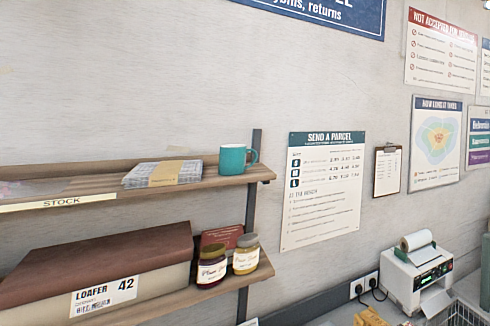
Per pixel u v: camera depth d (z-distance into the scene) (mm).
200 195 1028
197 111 1021
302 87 1287
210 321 1050
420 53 1815
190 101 1007
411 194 1771
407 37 1735
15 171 725
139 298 705
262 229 1173
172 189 753
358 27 1486
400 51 1702
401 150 1685
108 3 868
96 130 852
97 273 652
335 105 1403
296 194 1266
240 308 1059
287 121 1241
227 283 796
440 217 1968
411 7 1758
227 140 1085
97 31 852
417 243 1520
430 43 1881
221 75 1071
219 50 1066
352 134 1466
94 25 848
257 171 958
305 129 1298
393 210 1669
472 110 2216
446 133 1998
